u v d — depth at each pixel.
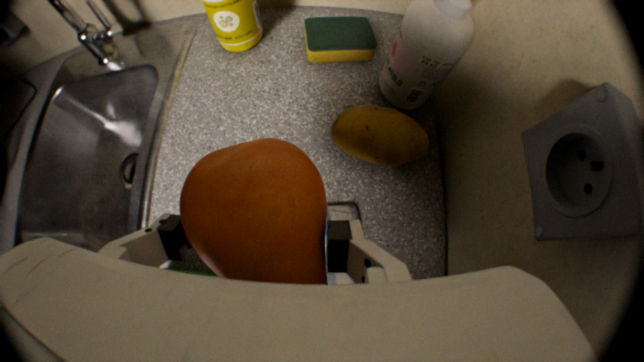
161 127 0.280
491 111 0.186
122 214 0.418
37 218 0.279
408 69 0.219
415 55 0.198
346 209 0.250
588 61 0.073
